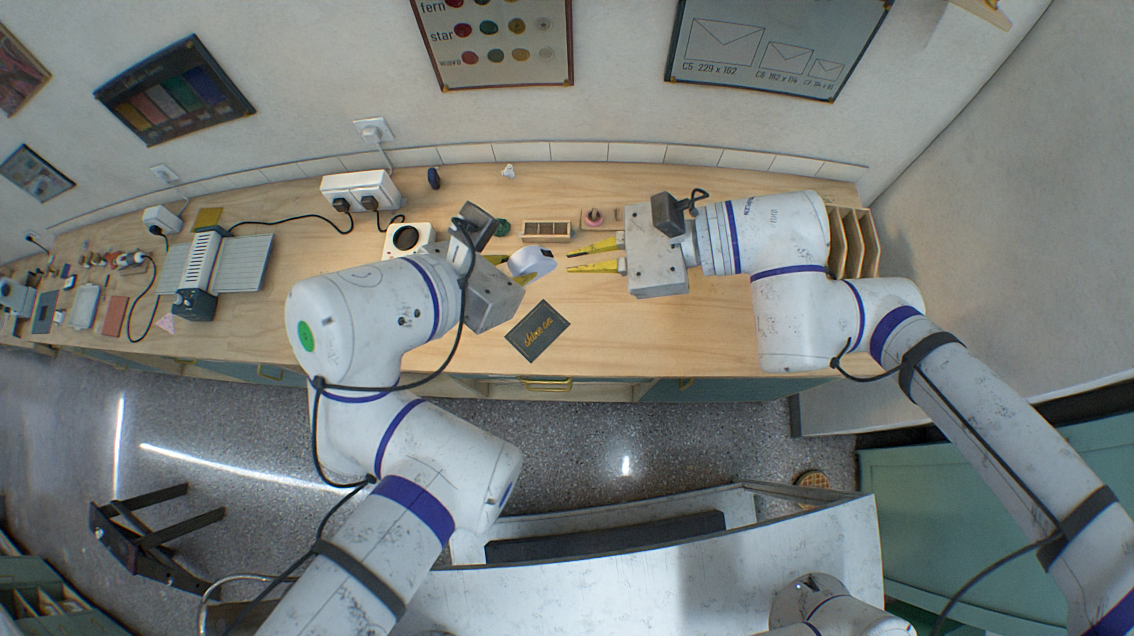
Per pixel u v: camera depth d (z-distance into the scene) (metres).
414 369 0.938
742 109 0.877
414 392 1.707
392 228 0.988
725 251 0.508
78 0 0.309
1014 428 0.255
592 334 0.956
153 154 0.872
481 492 0.368
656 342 0.949
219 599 1.505
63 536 1.483
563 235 0.994
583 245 1.019
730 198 1.056
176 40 0.547
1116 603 0.095
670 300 0.977
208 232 0.972
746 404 1.791
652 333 0.955
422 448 0.381
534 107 0.909
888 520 1.376
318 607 0.241
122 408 1.787
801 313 0.464
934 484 1.151
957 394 0.323
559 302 0.979
